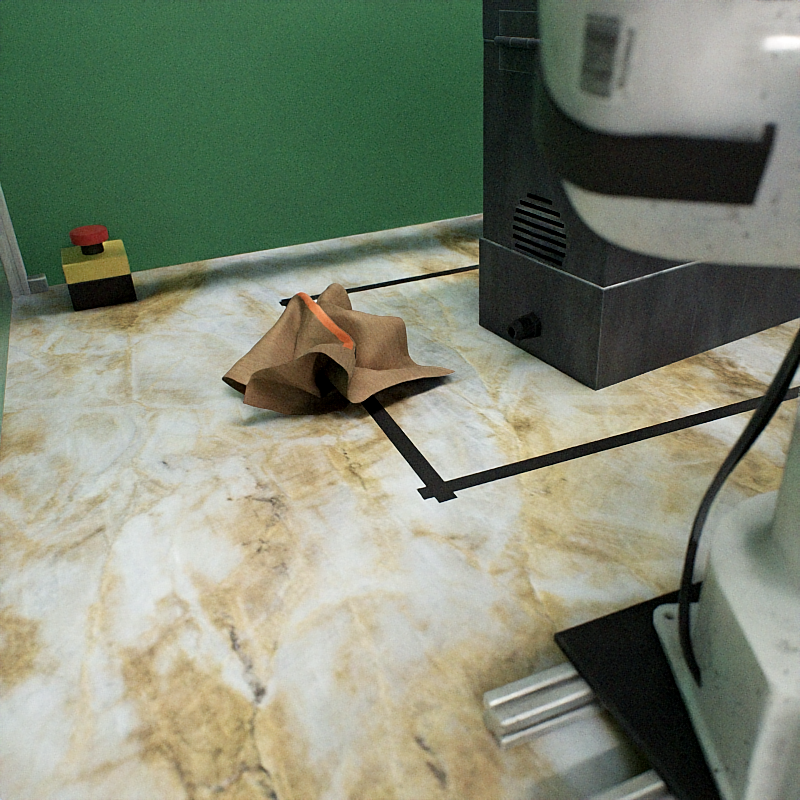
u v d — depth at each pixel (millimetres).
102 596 478
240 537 521
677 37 204
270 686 412
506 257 726
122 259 880
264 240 1038
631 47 201
